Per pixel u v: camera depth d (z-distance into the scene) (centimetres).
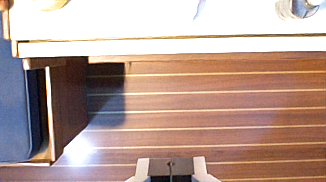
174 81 126.1
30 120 79.7
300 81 126.0
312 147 128.8
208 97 126.8
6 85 78.4
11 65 77.9
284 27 51.4
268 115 127.5
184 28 51.5
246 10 51.1
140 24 51.4
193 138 128.6
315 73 125.6
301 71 125.5
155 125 128.0
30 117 79.7
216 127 128.1
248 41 54.2
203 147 129.0
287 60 125.1
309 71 125.5
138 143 128.9
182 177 14.9
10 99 78.8
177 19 51.3
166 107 127.2
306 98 126.7
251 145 128.8
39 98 85.7
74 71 110.9
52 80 85.1
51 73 84.4
